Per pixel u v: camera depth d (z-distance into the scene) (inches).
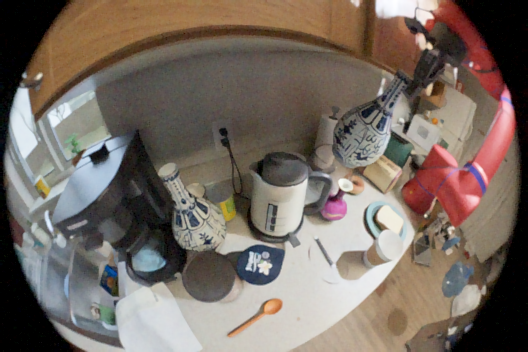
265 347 7.71
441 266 28.73
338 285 12.09
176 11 2.44
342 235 16.65
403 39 5.84
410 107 41.39
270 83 18.08
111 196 5.76
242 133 21.32
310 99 22.14
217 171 22.59
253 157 23.89
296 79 19.01
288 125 23.77
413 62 7.87
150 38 2.78
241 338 8.40
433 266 31.01
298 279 13.09
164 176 8.58
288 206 12.98
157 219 14.70
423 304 20.72
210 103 16.70
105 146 7.98
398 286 31.61
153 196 12.85
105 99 9.79
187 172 20.33
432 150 14.30
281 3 3.34
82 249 11.85
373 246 12.28
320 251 15.34
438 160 12.90
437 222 31.30
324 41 5.61
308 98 21.88
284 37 5.01
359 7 4.24
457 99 20.73
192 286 8.14
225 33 4.15
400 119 38.81
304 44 6.17
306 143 26.95
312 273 13.47
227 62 14.30
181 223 10.97
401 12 3.75
